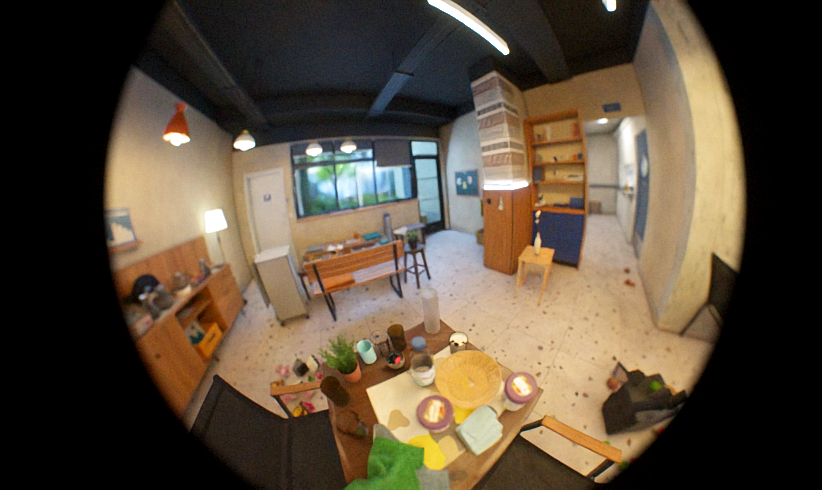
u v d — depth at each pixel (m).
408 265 2.929
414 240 2.328
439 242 3.922
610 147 2.855
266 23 0.576
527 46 1.187
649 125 0.688
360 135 3.326
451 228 4.816
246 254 1.916
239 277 1.518
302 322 1.335
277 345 0.886
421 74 2.372
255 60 0.880
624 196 2.047
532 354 0.838
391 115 3.313
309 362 0.794
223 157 1.428
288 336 1.059
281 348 0.873
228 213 1.561
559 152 2.065
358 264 1.670
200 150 0.838
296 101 2.025
